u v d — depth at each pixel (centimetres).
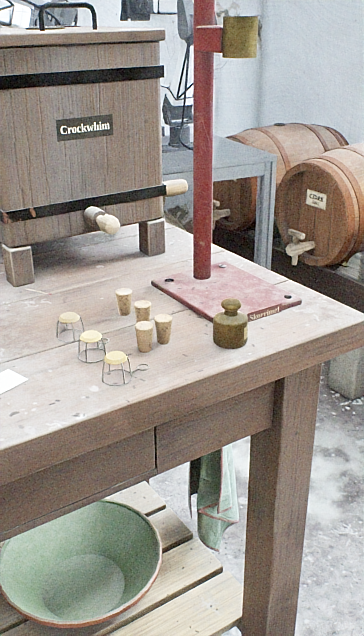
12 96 86.0
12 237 93.2
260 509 100.2
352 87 260.0
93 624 104.9
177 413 72.7
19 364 75.6
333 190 205.0
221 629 113.7
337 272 215.8
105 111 94.0
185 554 128.9
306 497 99.7
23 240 94.2
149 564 117.7
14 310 89.2
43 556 124.5
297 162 241.3
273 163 187.9
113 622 114.8
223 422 85.9
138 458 79.3
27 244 94.9
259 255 199.7
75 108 91.4
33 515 73.4
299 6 273.0
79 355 77.4
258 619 109.4
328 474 187.3
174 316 86.9
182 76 179.1
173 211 304.3
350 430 206.6
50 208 94.6
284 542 100.9
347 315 86.6
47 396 69.3
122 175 99.3
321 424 209.7
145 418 70.3
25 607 108.6
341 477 186.1
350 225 200.1
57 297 93.1
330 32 262.4
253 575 107.2
